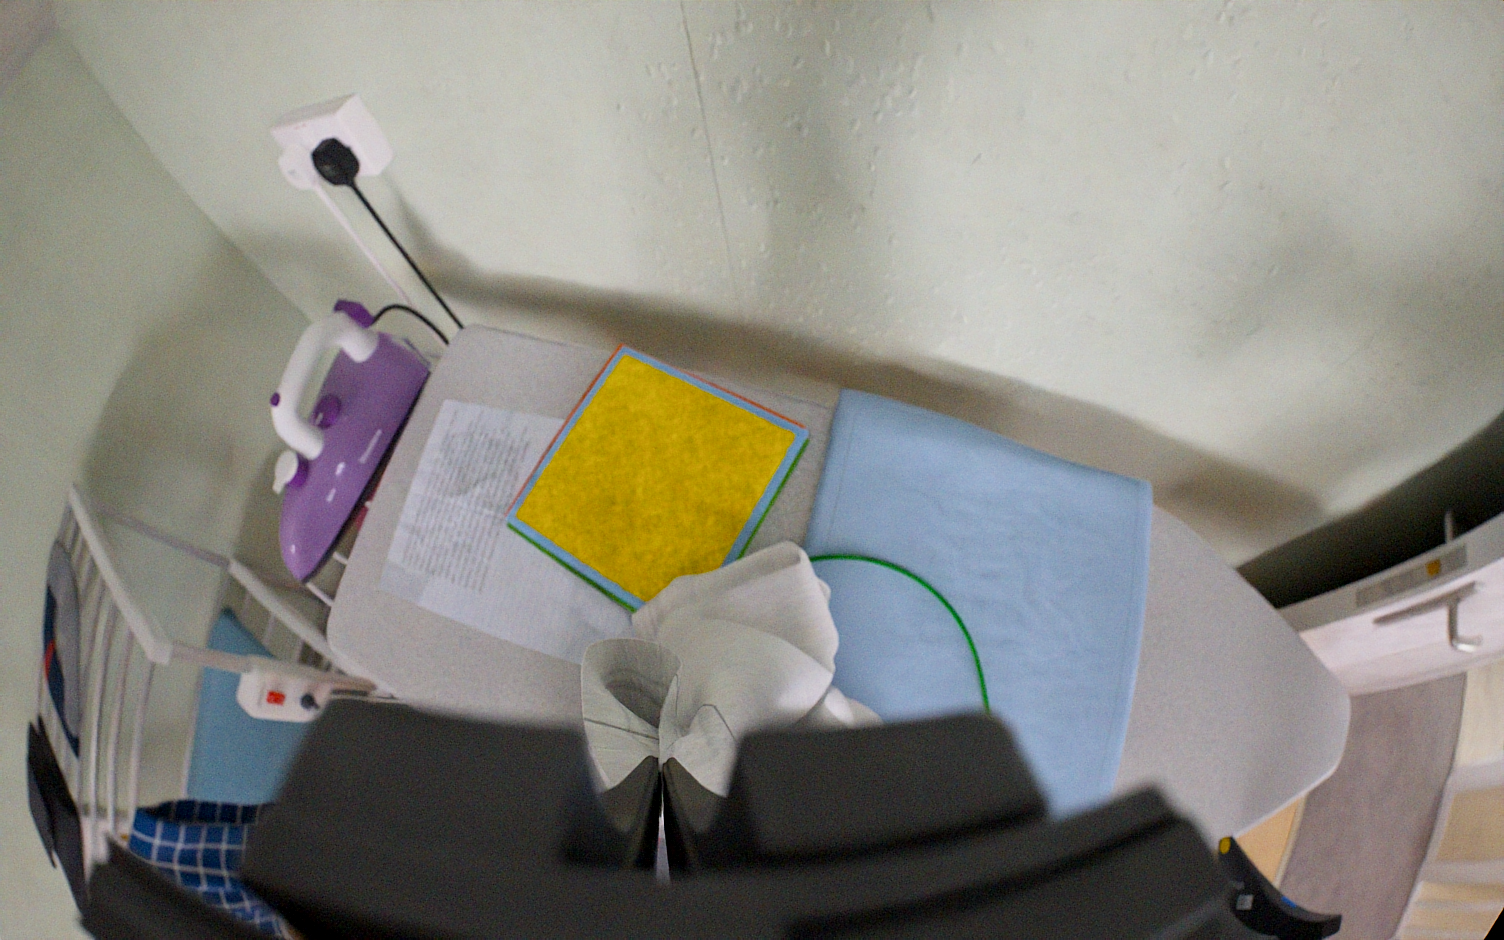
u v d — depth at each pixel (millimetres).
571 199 465
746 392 504
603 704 164
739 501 462
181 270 669
